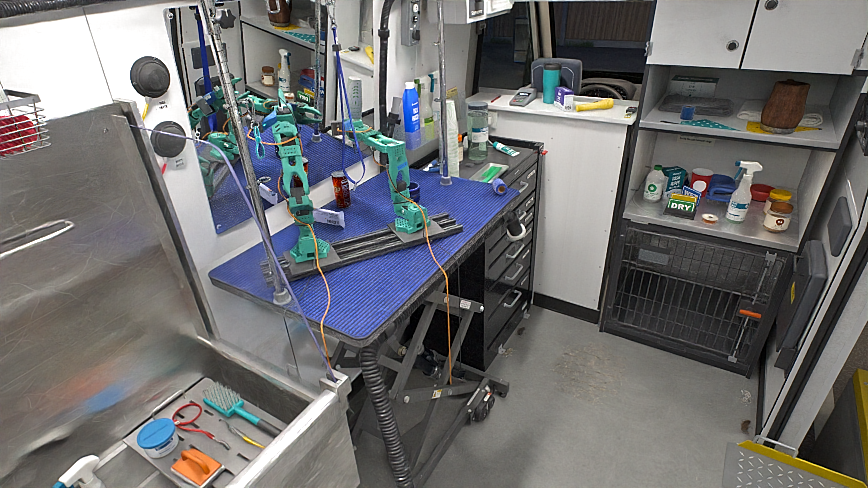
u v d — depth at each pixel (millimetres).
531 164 2214
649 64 1861
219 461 1178
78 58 963
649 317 2540
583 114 2129
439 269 1334
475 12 1839
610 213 2288
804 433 1845
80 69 973
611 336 2533
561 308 2696
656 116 2070
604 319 2514
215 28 900
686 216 2105
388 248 1403
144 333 1232
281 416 1384
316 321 1158
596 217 2335
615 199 2241
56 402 1092
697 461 1899
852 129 1630
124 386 1221
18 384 1019
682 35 1749
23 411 1039
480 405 2070
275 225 1605
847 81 1838
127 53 1037
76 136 1000
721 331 2426
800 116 1761
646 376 2287
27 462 1071
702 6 1679
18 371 1013
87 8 947
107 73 1017
